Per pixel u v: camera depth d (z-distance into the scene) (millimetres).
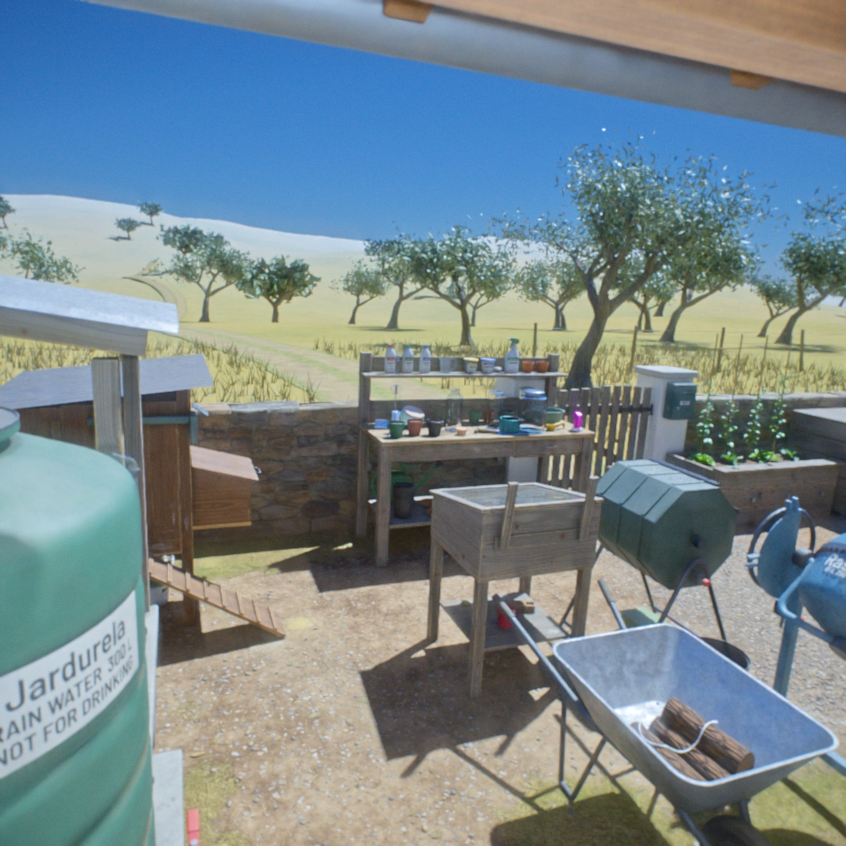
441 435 4299
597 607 3855
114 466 1141
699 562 3019
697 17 651
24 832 879
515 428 4411
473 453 4333
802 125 1306
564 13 655
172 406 3157
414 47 994
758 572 2497
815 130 1332
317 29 941
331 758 2531
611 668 2416
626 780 2491
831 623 2177
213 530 4529
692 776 1979
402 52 1004
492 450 4379
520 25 1011
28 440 1081
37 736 872
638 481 3192
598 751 2275
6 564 810
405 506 4314
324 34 951
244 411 4411
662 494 3017
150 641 2467
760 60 757
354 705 2855
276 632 3328
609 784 2462
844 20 711
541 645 3412
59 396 2995
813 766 2617
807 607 2301
